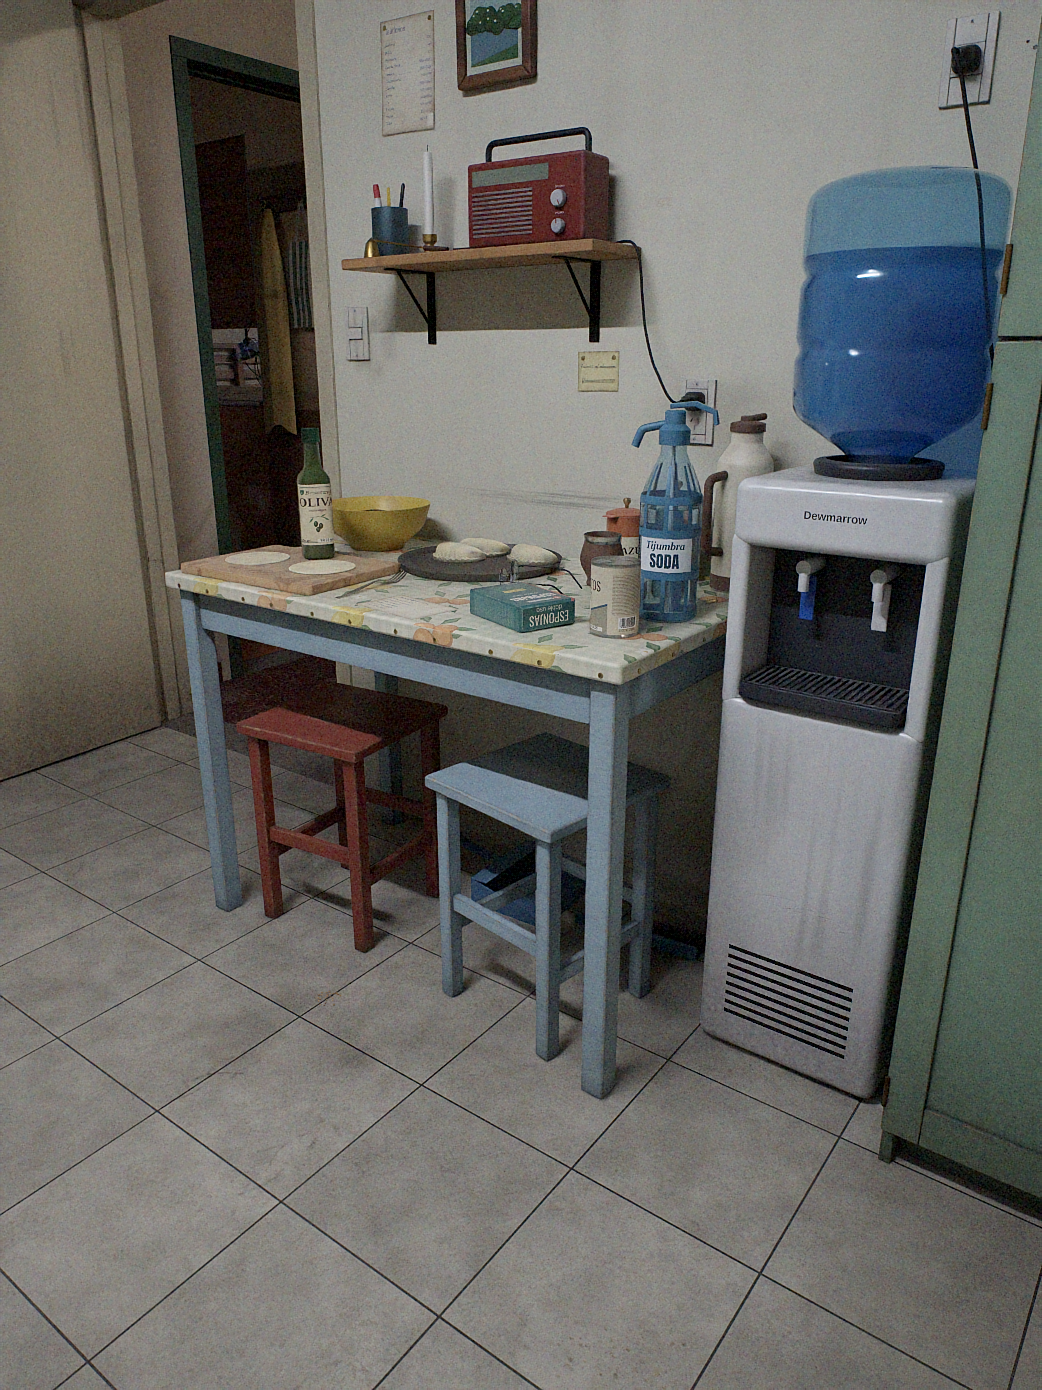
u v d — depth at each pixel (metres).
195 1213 1.383
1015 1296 1.257
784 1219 1.373
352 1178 1.444
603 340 1.905
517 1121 1.552
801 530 1.387
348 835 1.917
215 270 4.724
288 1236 1.347
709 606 1.644
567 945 2.020
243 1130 1.534
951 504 1.266
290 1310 1.241
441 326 2.129
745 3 1.592
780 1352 1.187
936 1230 1.354
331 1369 1.168
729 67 1.633
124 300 2.871
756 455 1.657
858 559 1.458
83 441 2.811
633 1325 1.222
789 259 1.657
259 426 4.799
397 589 1.768
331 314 2.311
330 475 2.442
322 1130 1.534
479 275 2.036
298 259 4.272
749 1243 1.336
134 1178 1.443
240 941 2.034
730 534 1.698
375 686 2.432
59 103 2.580
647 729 2.080
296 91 3.473
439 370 2.163
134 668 3.090
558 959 1.634
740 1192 1.418
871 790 1.425
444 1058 1.693
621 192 1.804
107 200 2.773
